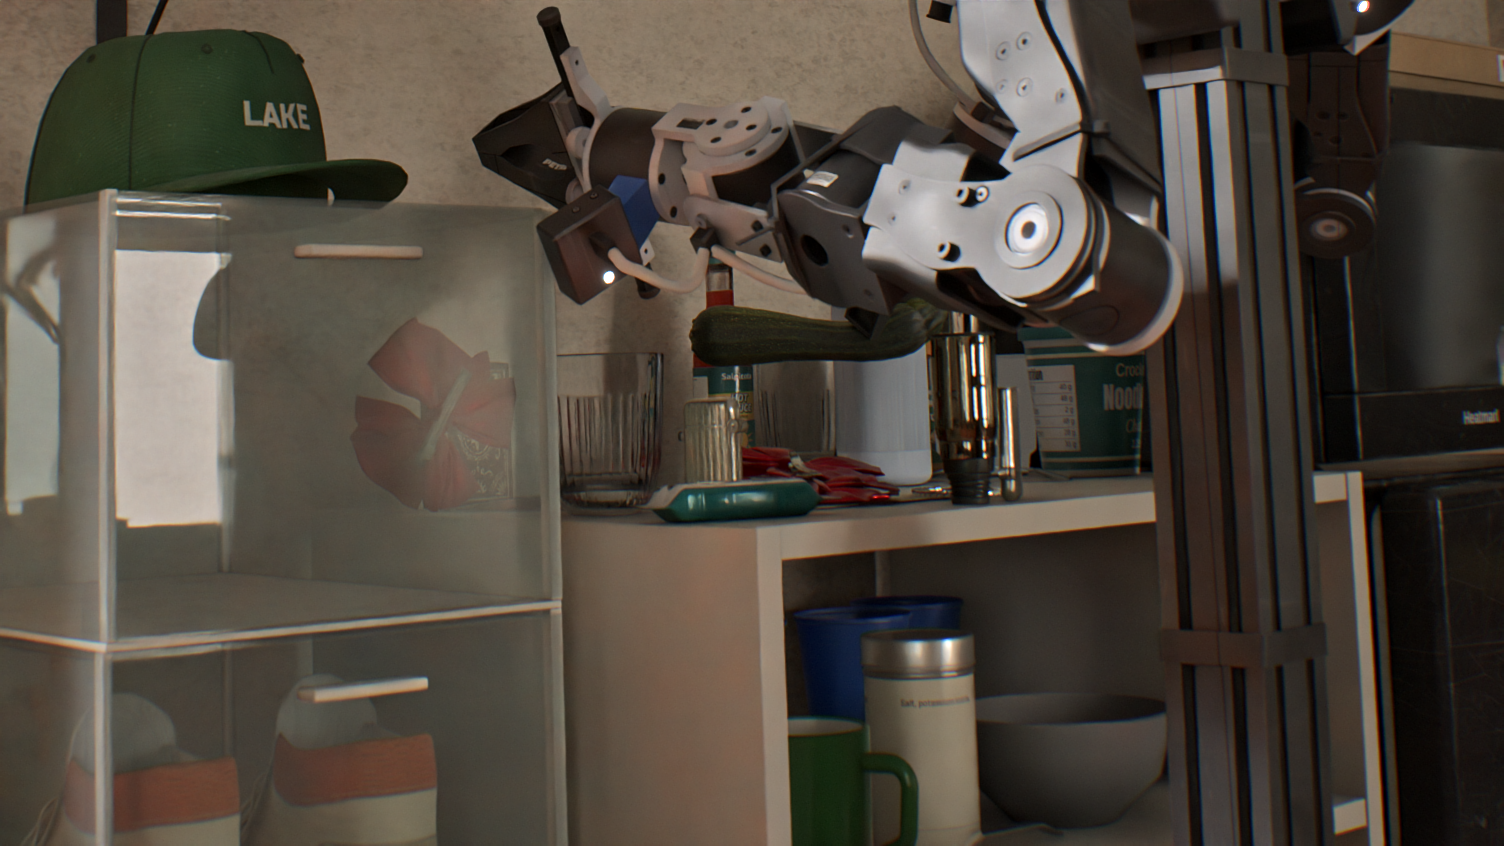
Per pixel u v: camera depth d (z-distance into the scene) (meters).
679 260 1.822
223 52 1.246
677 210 1.178
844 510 1.327
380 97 1.660
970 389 1.341
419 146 1.675
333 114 1.631
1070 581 1.730
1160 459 1.157
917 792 1.258
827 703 1.662
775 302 1.883
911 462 1.617
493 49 1.733
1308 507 1.146
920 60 2.041
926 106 2.037
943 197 1.004
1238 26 1.166
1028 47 1.014
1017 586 1.771
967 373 1.343
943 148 1.023
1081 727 1.430
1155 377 1.164
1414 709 1.576
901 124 1.088
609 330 1.765
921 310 1.488
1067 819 1.453
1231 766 1.108
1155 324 0.983
